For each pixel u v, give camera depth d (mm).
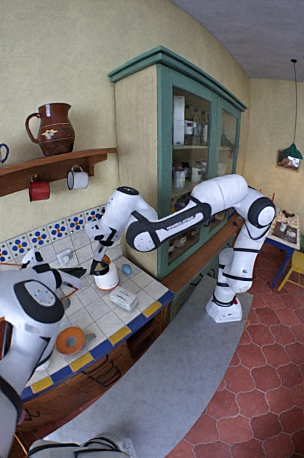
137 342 948
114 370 801
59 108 448
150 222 436
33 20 232
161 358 621
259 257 2386
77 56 489
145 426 338
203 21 766
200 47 957
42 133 456
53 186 687
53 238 756
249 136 2396
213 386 476
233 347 630
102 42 517
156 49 404
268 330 1298
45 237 722
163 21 629
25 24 223
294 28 385
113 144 836
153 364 595
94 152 567
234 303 741
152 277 1042
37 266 323
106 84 658
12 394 81
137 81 576
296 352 975
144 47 674
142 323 716
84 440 244
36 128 534
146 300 825
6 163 497
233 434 485
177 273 1068
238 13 519
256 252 563
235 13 532
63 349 530
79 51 479
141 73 543
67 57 463
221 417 657
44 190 578
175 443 260
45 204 686
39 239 701
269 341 1185
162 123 596
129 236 437
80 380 591
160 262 938
